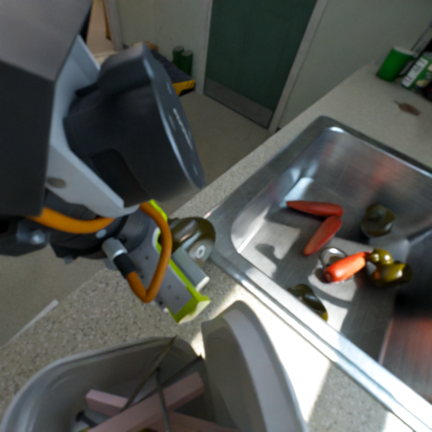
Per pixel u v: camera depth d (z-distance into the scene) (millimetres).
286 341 271
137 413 168
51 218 87
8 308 1019
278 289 306
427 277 476
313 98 1760
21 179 66
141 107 79
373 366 265
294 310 292
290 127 566
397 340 429
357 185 638
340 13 1387
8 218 96
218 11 1843
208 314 277
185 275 189
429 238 559
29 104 54
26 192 70
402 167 549
